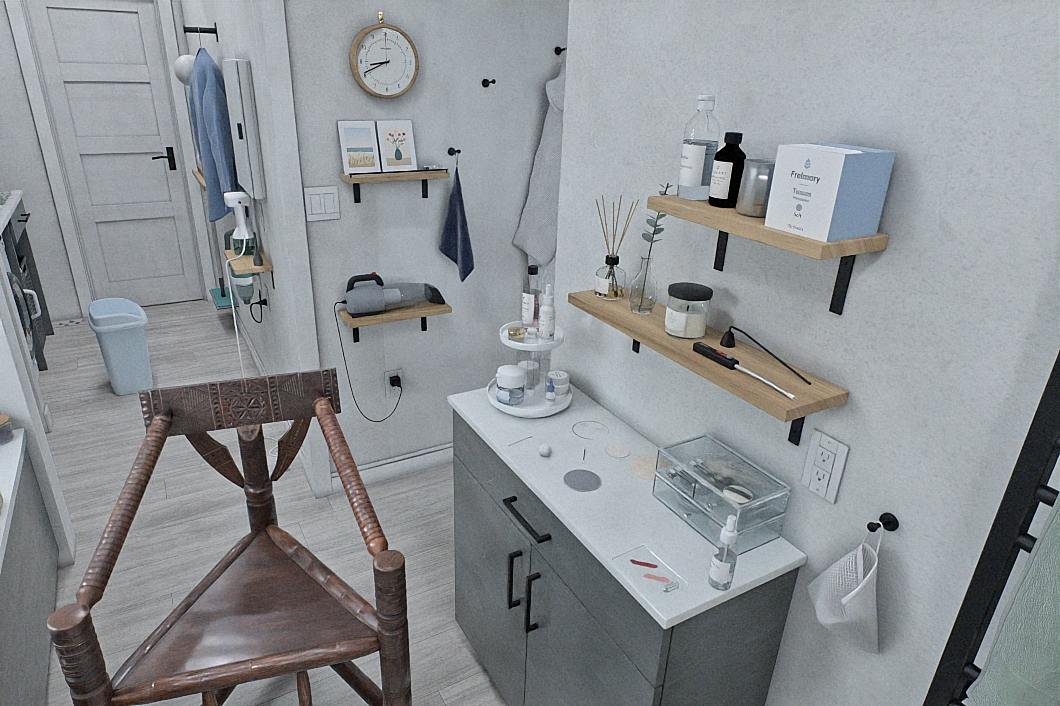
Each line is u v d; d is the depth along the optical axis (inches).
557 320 73.75
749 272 48.86
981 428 36.56
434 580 92.43
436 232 102.31
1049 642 30.40
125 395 138.61
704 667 47.96
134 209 176.36
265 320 129.64
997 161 33.65
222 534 99.80
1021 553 35.87
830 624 46.45
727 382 44.53
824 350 44.44
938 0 34.74
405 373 108.67
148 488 109.63
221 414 67.91
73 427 126.36
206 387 66.94
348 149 90.36
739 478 49.35
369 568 94.18
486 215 105.46
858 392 42.76
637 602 45.73
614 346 65.20
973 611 34.69
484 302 111.17
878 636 44.62
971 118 34.34
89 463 115.65
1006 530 32.57
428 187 99.04
